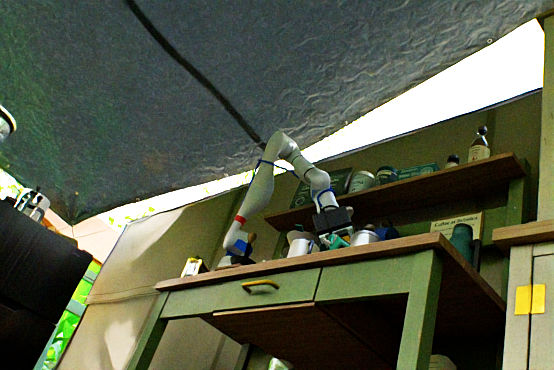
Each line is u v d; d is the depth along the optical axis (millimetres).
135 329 2879
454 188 1824
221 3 2555
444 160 2080
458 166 1752
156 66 2841
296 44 2665
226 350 2265
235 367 2040
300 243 1556
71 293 2543
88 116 3167
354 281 1315
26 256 2433
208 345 2372
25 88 3066
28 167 3461
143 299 3019
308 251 1509
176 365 2456
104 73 2931
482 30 2517
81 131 3246
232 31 2651
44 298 2451
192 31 2680
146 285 3048
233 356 2215
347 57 2671
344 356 1582
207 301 1677
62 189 3527
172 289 1853
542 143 1427
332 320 1405
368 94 2809
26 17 2764
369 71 2710
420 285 1173
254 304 1511
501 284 1629
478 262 1427
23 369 2326
